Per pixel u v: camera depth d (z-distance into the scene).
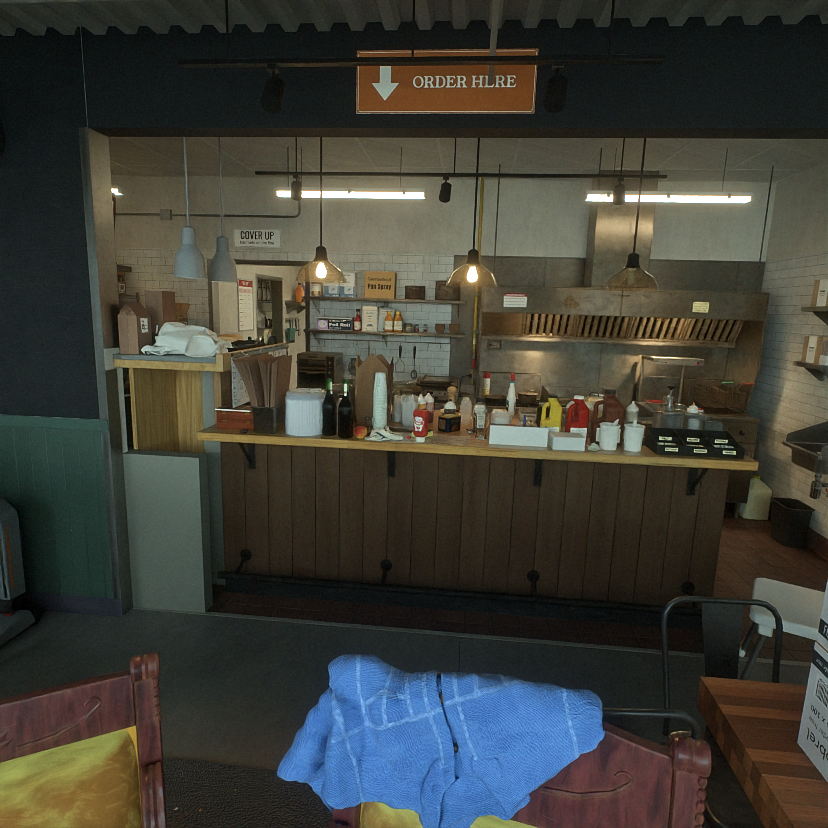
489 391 5.618
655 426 3.138
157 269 5.904
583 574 3.209
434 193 5.492
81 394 2.951
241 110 2.614
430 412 3.441
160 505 3.132
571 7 2.258
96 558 3.118
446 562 3.280
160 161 5.121
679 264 5.386
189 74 2.609
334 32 2.514
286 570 3.392
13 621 2.915
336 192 4.486
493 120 2.514
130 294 5.982
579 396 3.014
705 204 5.269
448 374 5.798
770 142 4.020
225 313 6.230
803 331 4.644
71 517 3.087
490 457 3.141
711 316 4.859
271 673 2.718
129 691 1.308
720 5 2.227
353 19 2.406
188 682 2.635
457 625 3.182
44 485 3.068
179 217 5.783
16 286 2.879
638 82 2.429
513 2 2.298
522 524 3.192
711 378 5.525
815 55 2.346
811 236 4.598
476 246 5.542
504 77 2.473
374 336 5.803
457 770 1.115
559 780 1.077
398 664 2.817
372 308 5.481
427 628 3.143
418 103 2.528
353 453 3.217
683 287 5.420
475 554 3.253
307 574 3.383
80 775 1.242
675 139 4.019
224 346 3.127
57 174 2.754
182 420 3.614
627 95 2.443
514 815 1.098
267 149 4.611
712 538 3.098
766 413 5.156
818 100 2.374
